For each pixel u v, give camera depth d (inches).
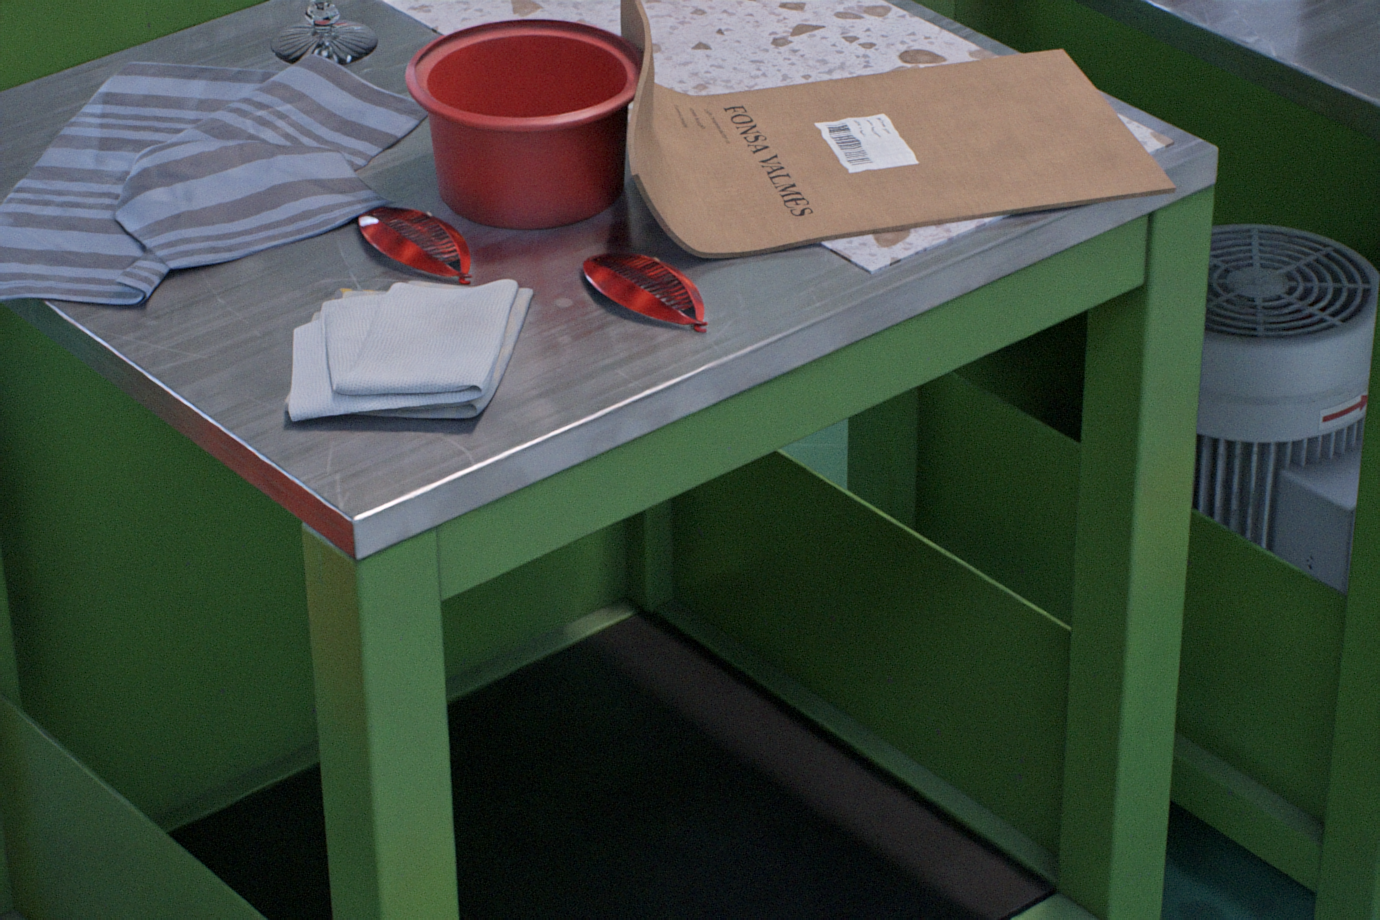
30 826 112.19
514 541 90.56
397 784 91.27
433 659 90.21
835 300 94.73
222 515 115.83
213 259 96.63
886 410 126.60
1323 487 121.61
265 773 121.28
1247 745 119.75
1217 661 119.41
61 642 113.82
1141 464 105.26
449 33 100.07
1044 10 124.26
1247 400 121.07
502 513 89.88
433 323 92.75
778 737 122.48
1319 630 115.01
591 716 123.61
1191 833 126.77
